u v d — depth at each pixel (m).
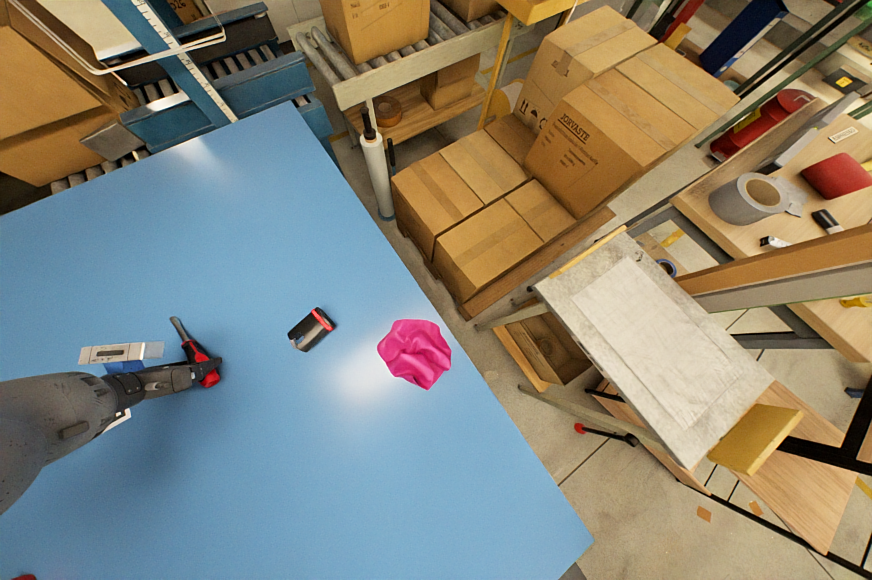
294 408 0.394
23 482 0.177
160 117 0.675
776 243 0.467
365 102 0.952
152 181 0.526
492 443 0.384
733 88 1.487
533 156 0.926
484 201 0.942
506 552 0.342
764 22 1.266
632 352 0.484
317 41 0.958
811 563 0.951
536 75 0.913
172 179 0.529
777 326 1.250
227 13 0.806
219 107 0.660
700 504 1.003
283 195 0.522
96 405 0.239
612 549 0.951
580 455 1.049
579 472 1.029
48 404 0.210
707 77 0.768
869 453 0.422
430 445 0.381
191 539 0.339
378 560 0.336
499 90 1.149
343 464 0.371
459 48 0.973
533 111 1.002
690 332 0.500
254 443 0.377
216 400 0.395
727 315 1.262
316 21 0.960
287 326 0.435
